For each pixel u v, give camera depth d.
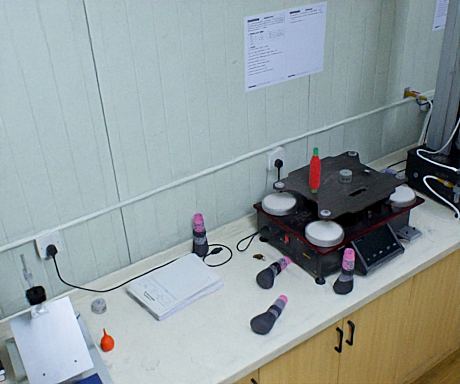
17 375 1.787
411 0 2.522
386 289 2.131
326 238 2.058
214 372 1.793
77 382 1.745
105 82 1.835
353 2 2.321
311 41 2.277
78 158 1.898
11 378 1.815
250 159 2.367
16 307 2.009
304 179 2.288
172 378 1.781
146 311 2.059
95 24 1.732
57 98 1.765
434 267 2.348
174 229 2.288
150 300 2.042
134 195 2.099
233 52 2.079
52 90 1.743
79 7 1.681
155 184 2.134
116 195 2.052
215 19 1.973
